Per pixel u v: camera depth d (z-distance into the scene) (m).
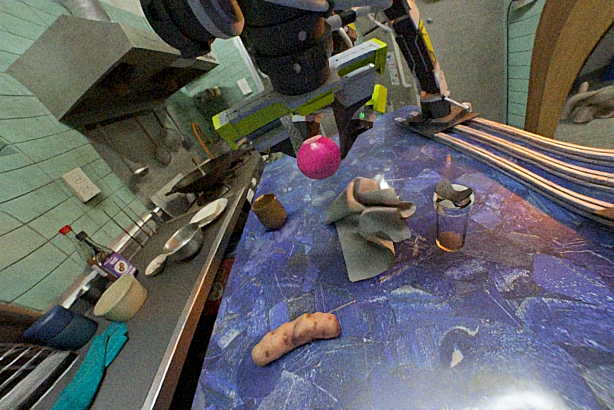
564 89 0.859
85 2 0.622
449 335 0.184
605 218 0.172
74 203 0.560
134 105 0.959
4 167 0.415
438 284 0.237
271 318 0.301
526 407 0.120
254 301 0.344
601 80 1.390
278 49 0.119
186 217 0.800
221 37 0.122
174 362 0.267
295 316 0.289
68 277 0.471
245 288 0.379
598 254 0.166
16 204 0.415
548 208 0.228
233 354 0.270
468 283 0.218
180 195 1.027
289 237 0.457
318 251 0.383
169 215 0.929
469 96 0.972
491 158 0.346
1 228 0.382
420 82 0.521
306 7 0.093
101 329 0.393
